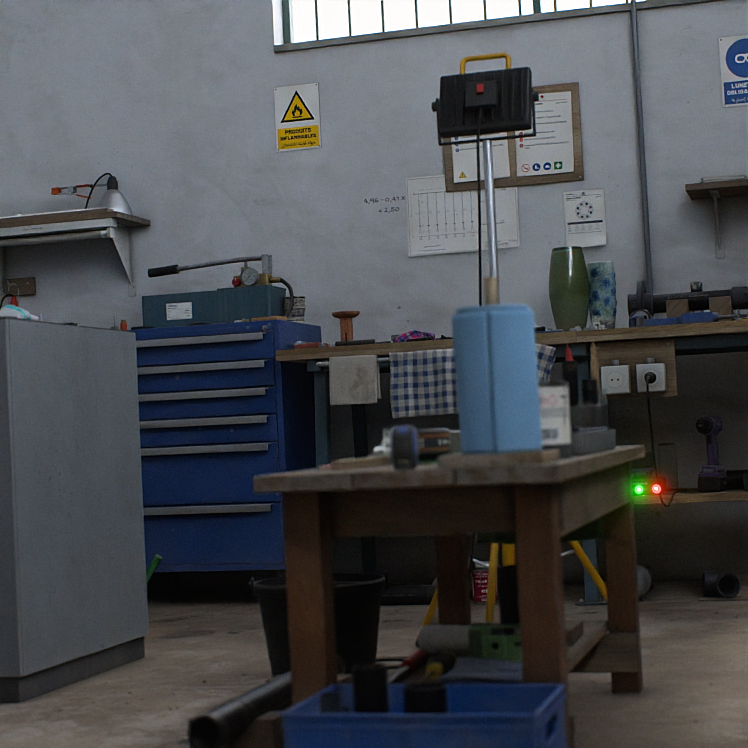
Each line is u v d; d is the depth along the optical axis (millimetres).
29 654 3507
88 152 6073
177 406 5293
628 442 5459
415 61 5709
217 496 5244
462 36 5662
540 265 5562
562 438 2526
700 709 3009
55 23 6127
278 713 2705
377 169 5740
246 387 5509
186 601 5483
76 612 3741
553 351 4783
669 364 4771
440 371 4862
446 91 3919
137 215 6007
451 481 2295
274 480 2362
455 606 3335
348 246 5765
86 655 3799
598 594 4829
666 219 5440
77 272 6073
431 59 5693
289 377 5269
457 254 5648
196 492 5266
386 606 5036
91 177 6066
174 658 4071
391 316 5712
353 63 5776
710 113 5406
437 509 2417
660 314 5438
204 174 5933
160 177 5984
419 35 5705
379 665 2208
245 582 5847
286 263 5831
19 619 3474
